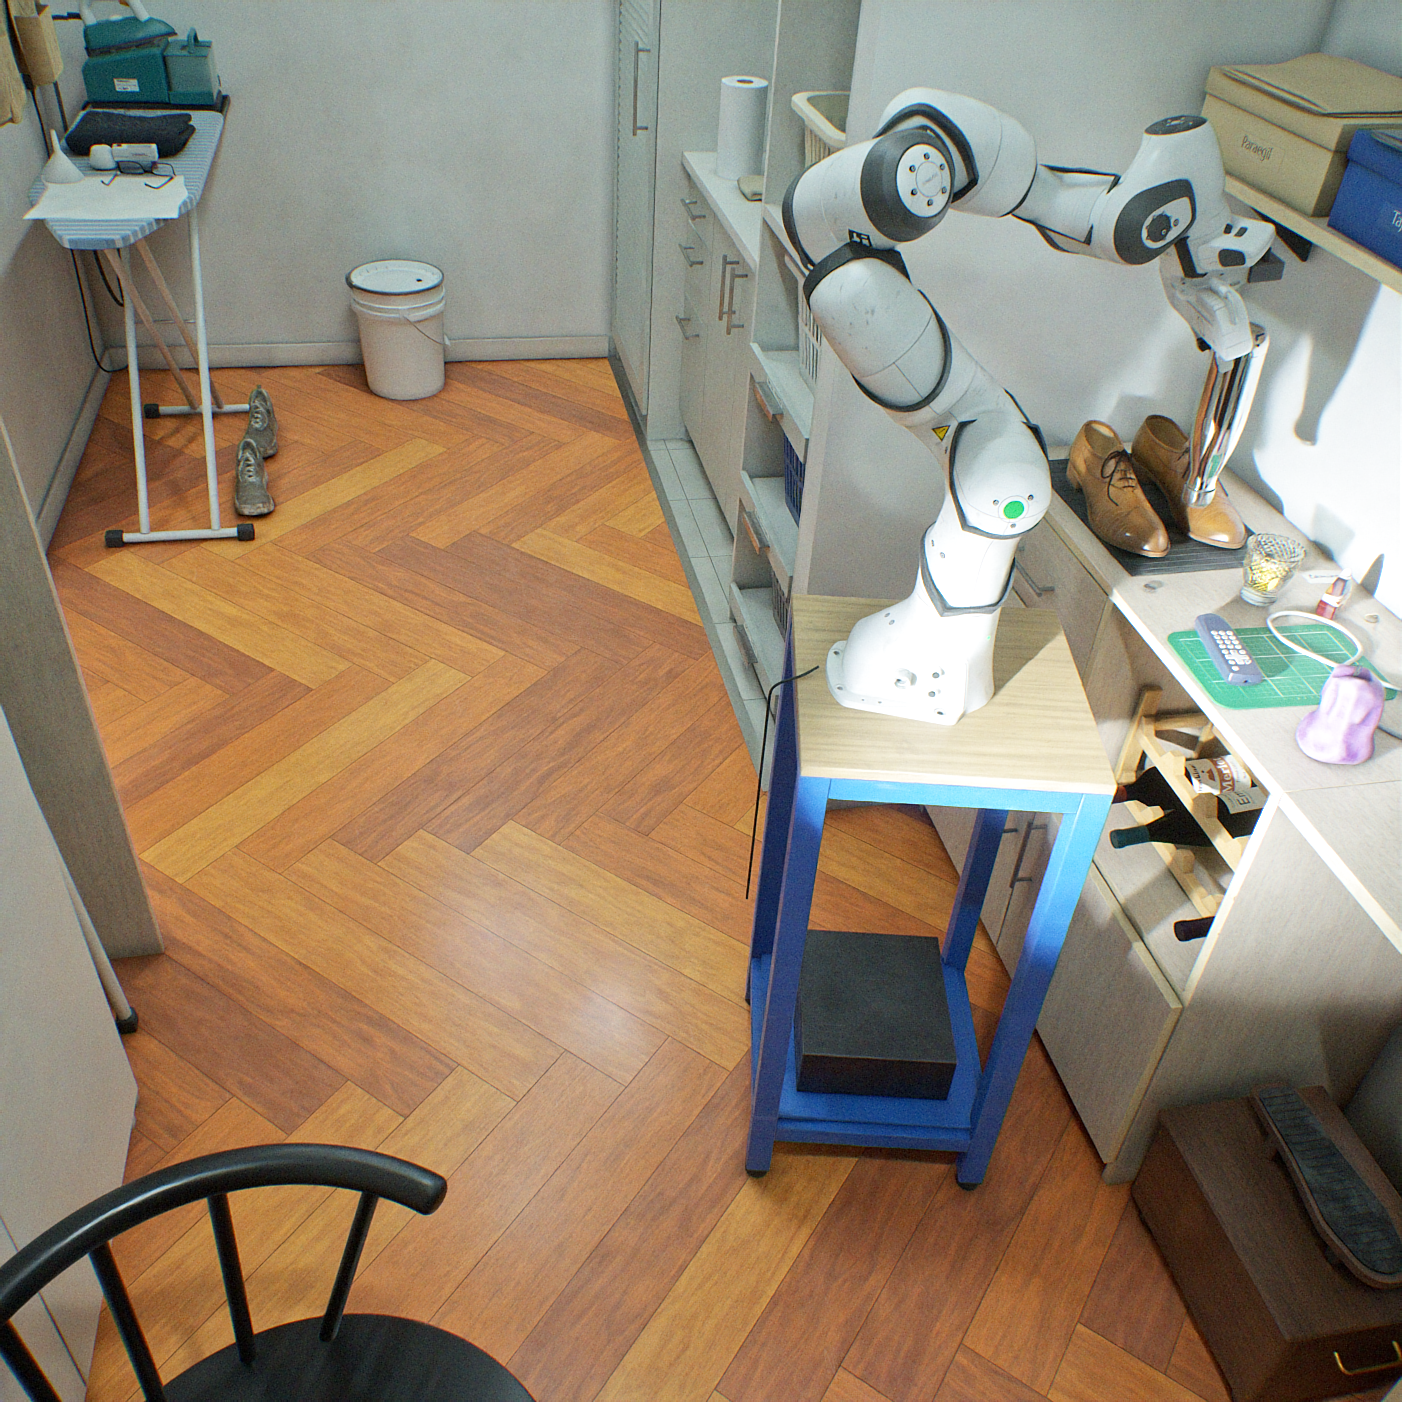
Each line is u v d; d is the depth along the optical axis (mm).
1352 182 1676
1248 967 1810
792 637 1816
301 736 2914
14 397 3341
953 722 1628
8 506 1810
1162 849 2054
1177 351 2272
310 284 4337
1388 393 1903
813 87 2604
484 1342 1868
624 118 4019
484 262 4407
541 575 3506
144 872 2559
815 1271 1978
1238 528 2023
